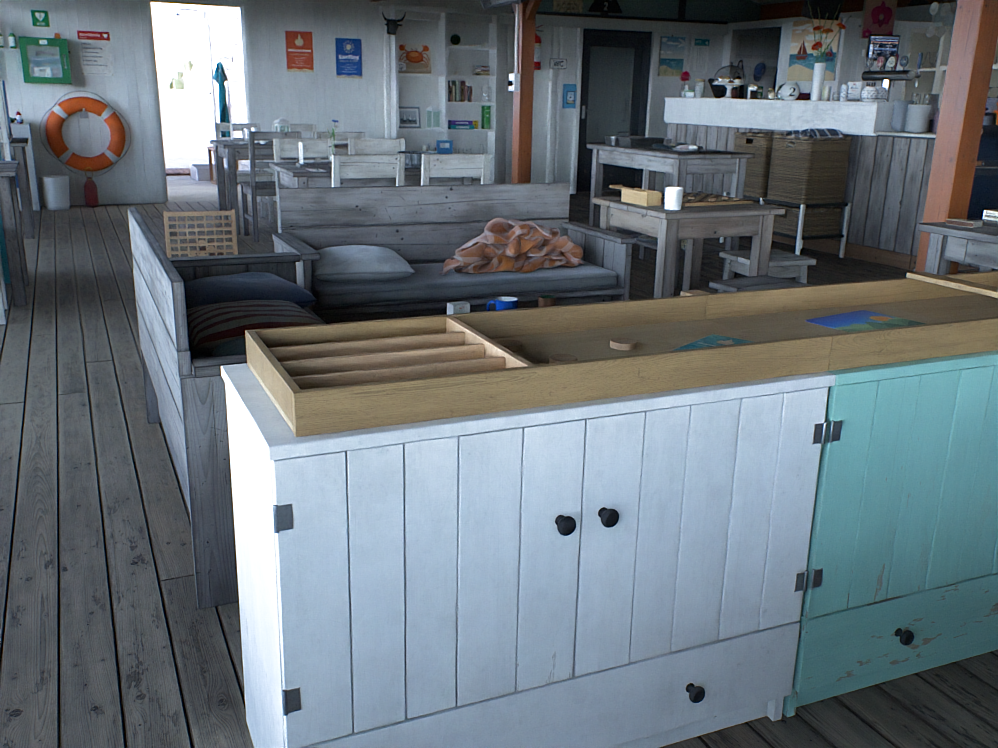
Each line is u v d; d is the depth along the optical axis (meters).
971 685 2.138
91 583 2.486
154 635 2.258
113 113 9.787
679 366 1.638
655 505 1.680
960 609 2.112
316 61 10.553
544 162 12.004
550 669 1.683
